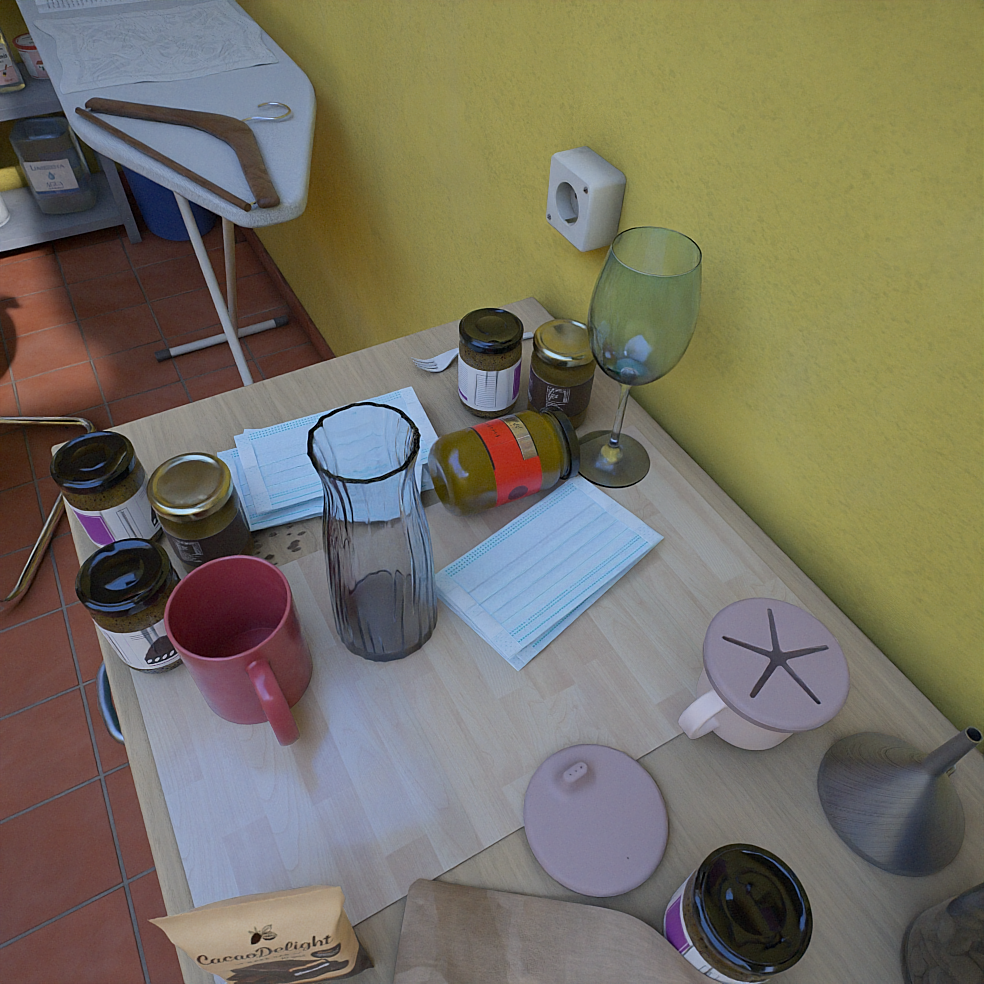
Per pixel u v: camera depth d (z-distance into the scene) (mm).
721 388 679
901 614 587
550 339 689
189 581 508
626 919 453
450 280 1140
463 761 528
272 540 650
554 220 752
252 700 512
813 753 541
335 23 1179
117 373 2061
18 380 2034
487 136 888
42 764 1367
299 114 1152
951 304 462
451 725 545
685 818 509
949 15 406
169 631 479
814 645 507
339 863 483
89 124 1109
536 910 464
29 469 1826
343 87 1248
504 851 492
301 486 666
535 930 455
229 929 319
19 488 1786
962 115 418
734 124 560
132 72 1233
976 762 540
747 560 649
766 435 649
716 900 389
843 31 461
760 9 506
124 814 1315
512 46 777
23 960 1170
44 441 1888
